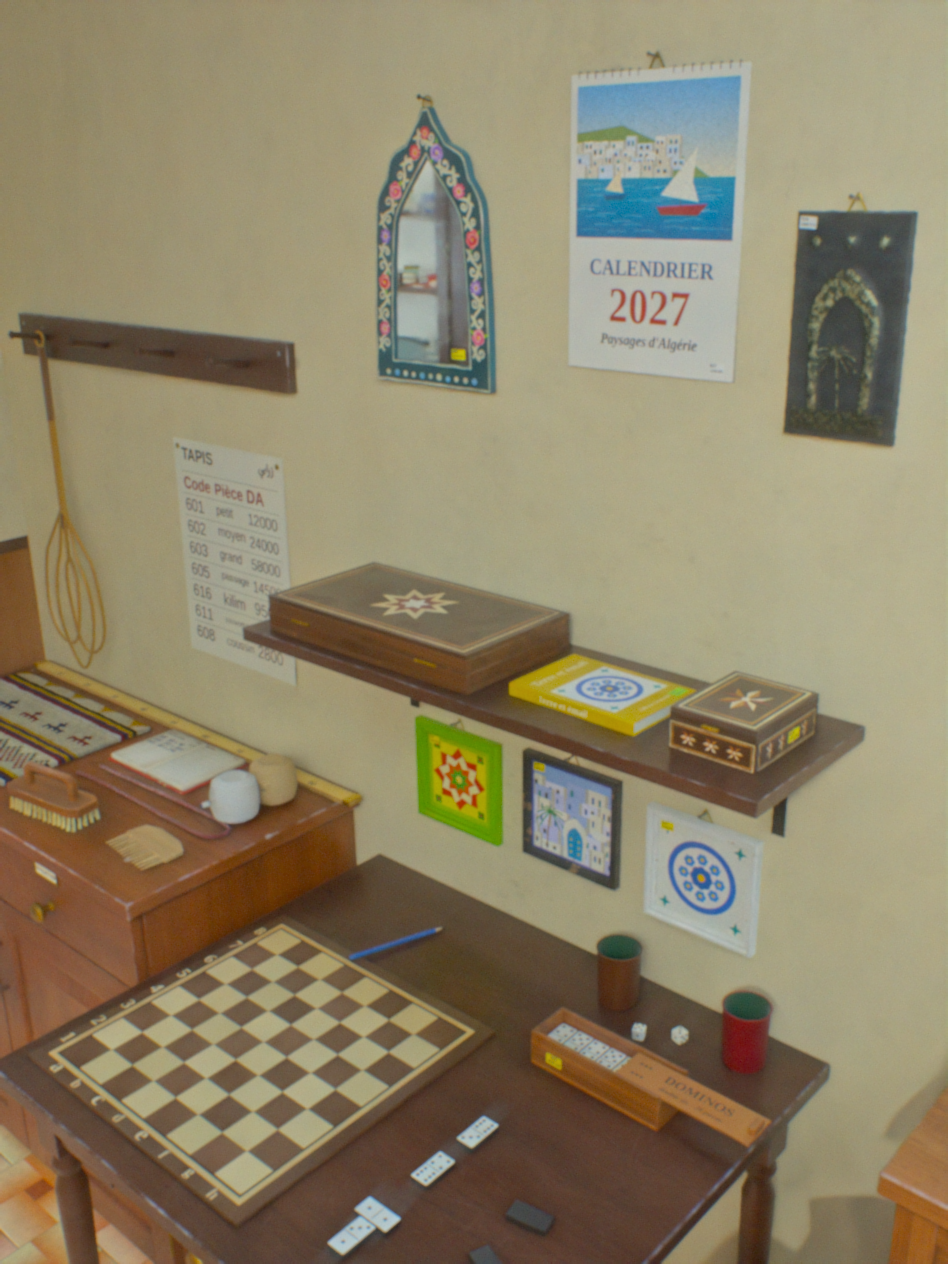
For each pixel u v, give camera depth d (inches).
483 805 76.34
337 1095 62.16
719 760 54.17
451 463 70.71
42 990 85.01
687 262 57.17
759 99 53.02
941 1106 52.72
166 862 76.27
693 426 59.51
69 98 85.32
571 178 60.09
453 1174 57.45
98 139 84.40
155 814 82.12
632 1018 67.84
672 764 54.17
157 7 76.84
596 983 70.81
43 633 108.66
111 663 102.23
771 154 53.32
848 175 51.37
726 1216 72.32
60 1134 61.05
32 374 98.26
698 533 60.95
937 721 55.27
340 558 79.40
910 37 48.34
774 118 52.80
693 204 56.18
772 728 53.48
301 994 69.88
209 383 83.52
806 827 61.39
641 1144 59.05
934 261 50.01
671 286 58.05
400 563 75.79
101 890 73.54
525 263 63.49
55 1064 64.65
